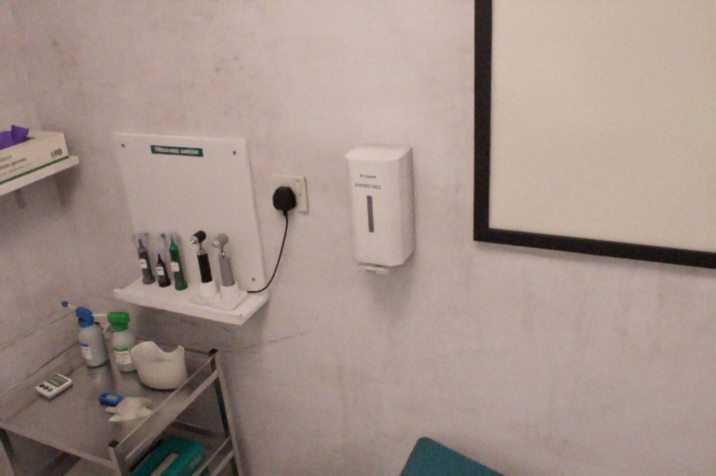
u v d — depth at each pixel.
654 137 1.076
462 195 1.286
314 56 1.295
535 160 1.179
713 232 1.098
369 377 1.592
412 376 1.534
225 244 1.586
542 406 1.415
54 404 1.600
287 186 1.443
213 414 1.916
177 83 1.465
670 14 0.990
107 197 1.718
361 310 1.515
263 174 1.470
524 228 1.243
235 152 1.455
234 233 1.559
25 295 1.733
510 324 1.363
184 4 1.370
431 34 1.178
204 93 1.445
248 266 1.585
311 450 1.798
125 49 1.487
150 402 1.539
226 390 1.746
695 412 1.267
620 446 1.373
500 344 1.394
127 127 1.584
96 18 1.485
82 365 1.753
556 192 1.187
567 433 1.417
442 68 1.196
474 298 1.373
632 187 1.125
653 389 1.286
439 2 1.148
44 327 1.804
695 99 1.025
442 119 1.238
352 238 1.334
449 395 1.511
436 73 1.205
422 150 1.282
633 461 1.375
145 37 1.449
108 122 1.604
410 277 1.419
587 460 1.424
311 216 1.462
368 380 1.598
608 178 1.137
